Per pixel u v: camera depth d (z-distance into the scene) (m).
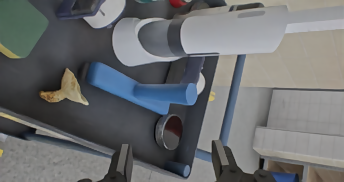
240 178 0.196
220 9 0.619
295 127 3.438
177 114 0.715
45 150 1.272
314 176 3.453
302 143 2.988
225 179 0.193
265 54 1.351
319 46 1.184
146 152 0.627
